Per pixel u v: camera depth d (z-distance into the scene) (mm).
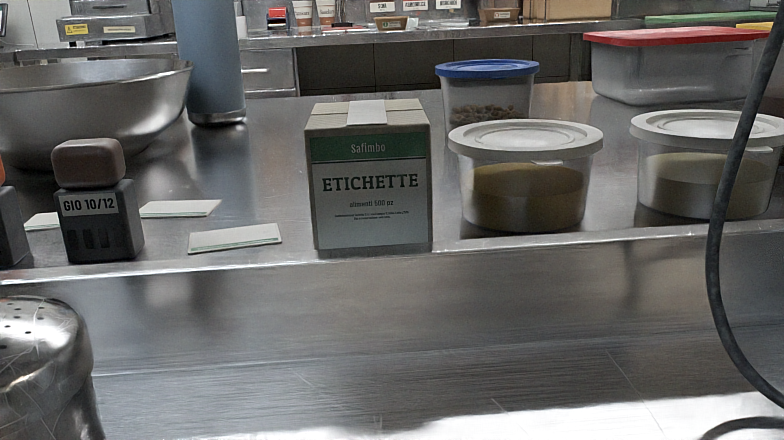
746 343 362
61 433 216
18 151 640
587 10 2740
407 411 317
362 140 382
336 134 381
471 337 369
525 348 368
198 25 834
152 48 2464
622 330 374
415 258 350
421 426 306
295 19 3112
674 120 511
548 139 470
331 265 348
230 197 569
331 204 395
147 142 724
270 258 352
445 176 602
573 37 3202
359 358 365
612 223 466
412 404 323
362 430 305
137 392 343
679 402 315
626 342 369
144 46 2459
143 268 347
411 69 3257
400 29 2581
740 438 288
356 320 360
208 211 530
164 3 2901
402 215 399
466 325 366
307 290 352
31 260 447
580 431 297
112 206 426
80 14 2702
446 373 347
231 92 876
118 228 431
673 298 370
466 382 338
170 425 315
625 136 725
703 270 365
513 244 356
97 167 416
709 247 307
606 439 291
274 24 2889
